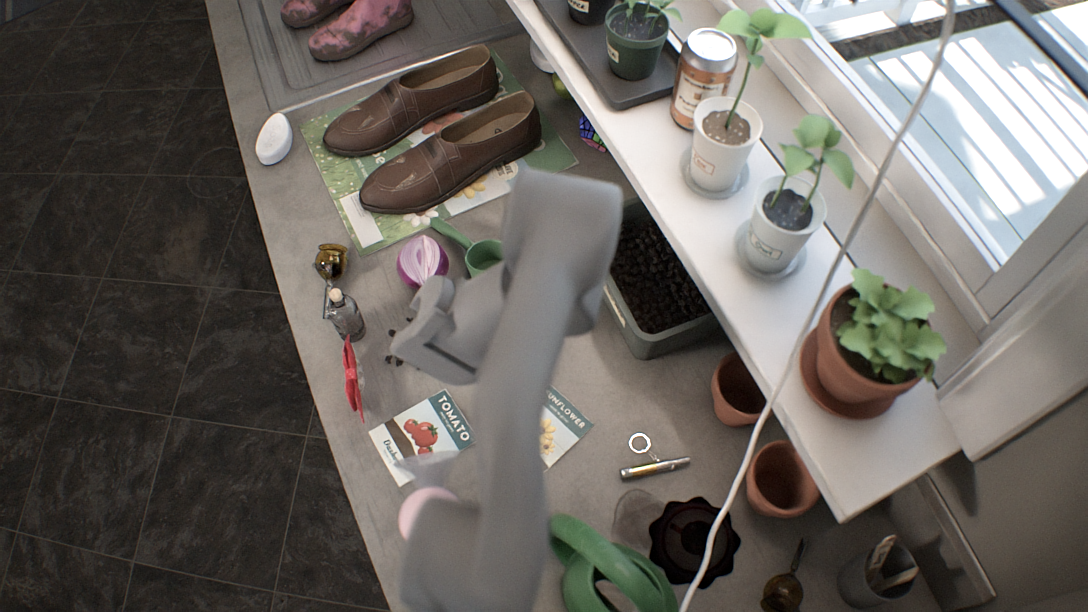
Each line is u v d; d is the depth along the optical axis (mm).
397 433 920
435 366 690
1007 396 612
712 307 788
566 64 932
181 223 2178
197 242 2143
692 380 961
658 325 936
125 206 2212
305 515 1774
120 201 2222
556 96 1188
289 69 1229
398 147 1131
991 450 677
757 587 839
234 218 2184
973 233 726
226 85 1209
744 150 762
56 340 1986
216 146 2322
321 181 1105
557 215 456
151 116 2398
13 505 1748
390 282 1023
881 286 665
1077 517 579
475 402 397
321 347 977
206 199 2220
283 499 1791
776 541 864
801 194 736
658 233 988
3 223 2191
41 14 2732
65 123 2401
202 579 1689
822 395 716
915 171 765
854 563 799
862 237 814
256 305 2044
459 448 913
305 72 1223
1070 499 583
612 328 994
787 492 886
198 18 2647
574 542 696
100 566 1688
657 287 961
